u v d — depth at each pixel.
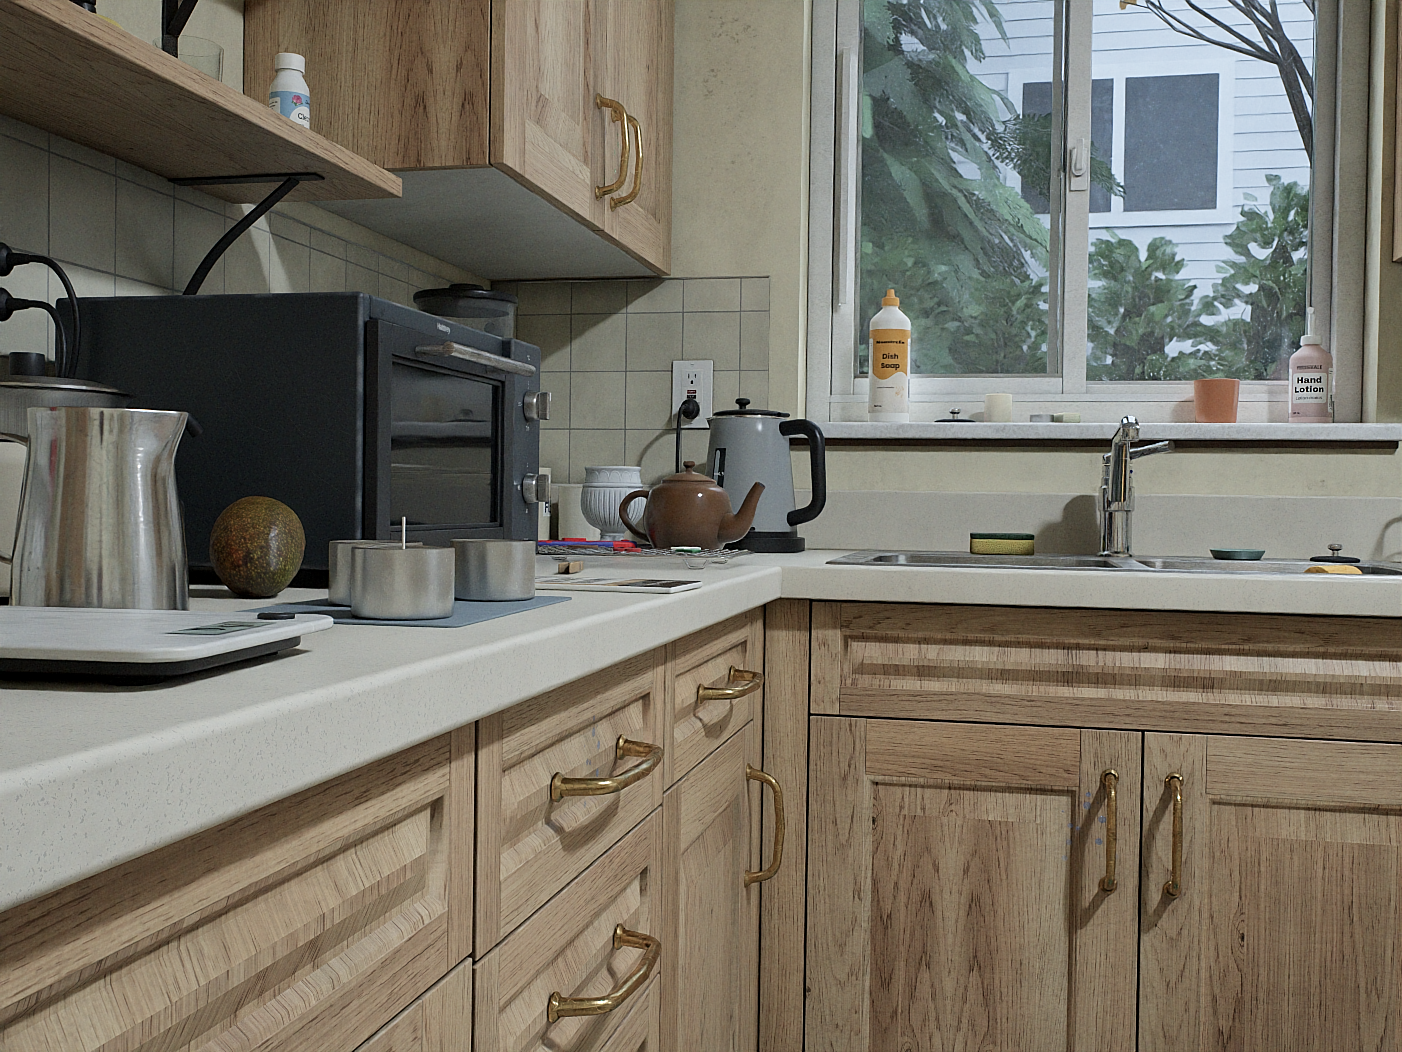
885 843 1.713
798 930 1.735
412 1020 0.722
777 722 1.738
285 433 1.168
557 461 2.417
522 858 0.887
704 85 2.361
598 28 1.923
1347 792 1.590
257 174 1.467
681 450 2.367
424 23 1.597
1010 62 2.352
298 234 1.765
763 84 2.338
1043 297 2.335
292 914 0.605
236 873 0.554
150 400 1.196
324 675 0.608
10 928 0.428
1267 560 2.053
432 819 0.759
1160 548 2.185
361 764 0.600
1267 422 2.247
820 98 2.402
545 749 0.948
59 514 0.770
